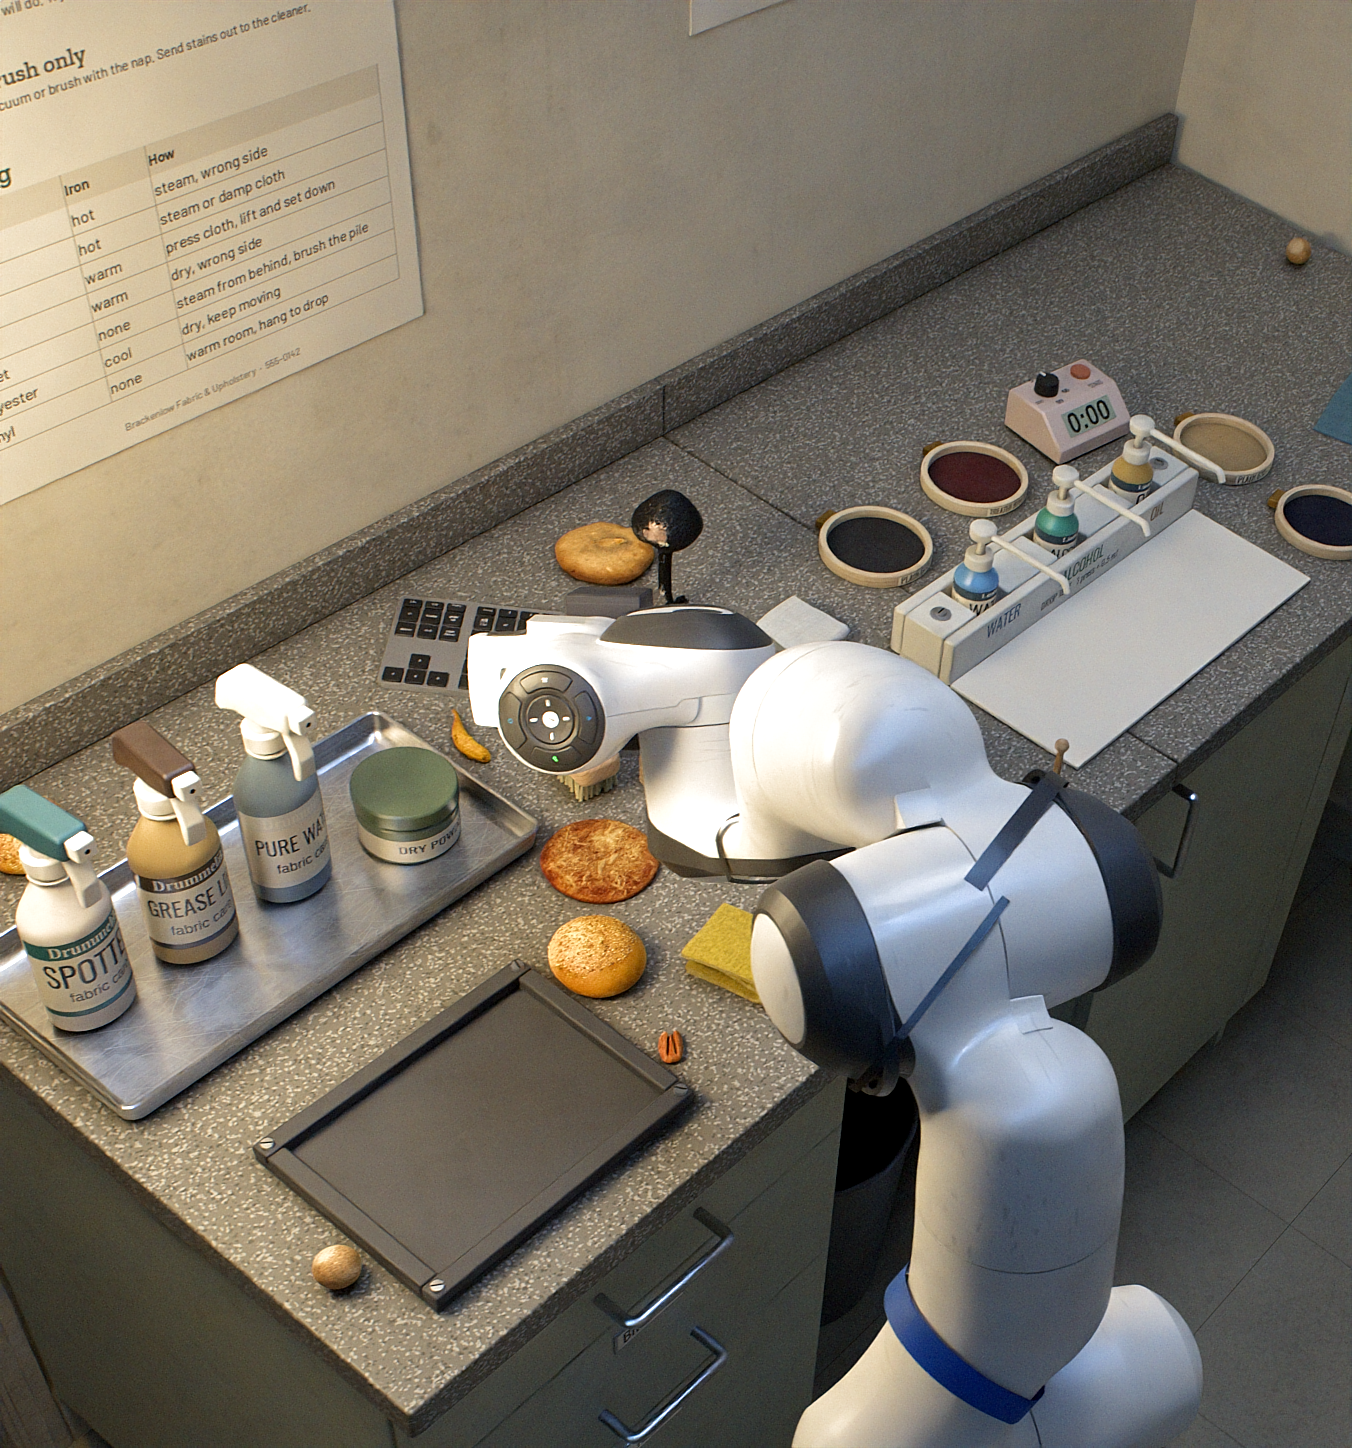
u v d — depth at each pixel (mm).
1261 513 2199
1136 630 2031
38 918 1444
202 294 1587
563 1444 1731
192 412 1641
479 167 1747
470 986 1625
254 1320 1559
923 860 1036
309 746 1525
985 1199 1040
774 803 1143
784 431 2156
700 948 1652
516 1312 1448
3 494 1541
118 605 1690
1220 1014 2736
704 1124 1577
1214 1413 2512
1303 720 2311
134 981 1553
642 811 1776
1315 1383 2563
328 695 1804
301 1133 1495
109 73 1425
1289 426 2314
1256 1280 2647
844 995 1006
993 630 1950
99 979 1502
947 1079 1037
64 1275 1856
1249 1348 2580
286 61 1534
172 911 1538
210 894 1549
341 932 1634
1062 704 1943
